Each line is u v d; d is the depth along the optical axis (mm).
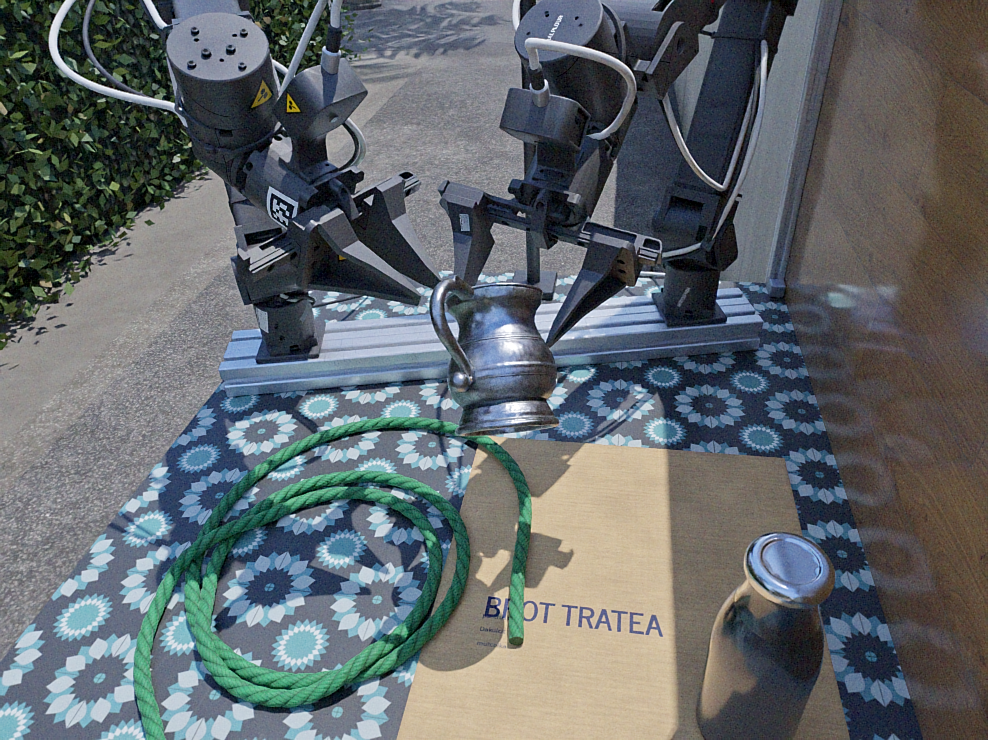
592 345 806
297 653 538
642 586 568
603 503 642
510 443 714
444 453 712
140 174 3095
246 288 729
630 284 514
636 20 518
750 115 656
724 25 696
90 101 2836
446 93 4597
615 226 2848
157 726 486
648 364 818
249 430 755
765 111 1646
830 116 760
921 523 486
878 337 585
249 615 567
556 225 512
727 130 704
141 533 644
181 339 2306
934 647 457
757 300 922
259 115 473
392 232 505
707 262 744
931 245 496
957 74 471
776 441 703
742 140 686
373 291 489
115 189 2798
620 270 503
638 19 517
